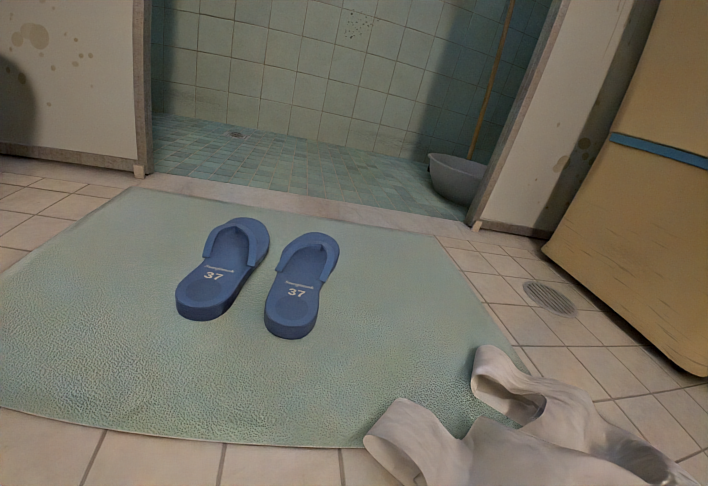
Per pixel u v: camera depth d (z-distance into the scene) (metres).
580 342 0.465
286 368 0.304
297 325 0.332
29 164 0.561
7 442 0.175
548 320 0.504
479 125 1.363
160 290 0.358
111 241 0.416
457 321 0.439
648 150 0.521
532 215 0.819
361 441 0.253
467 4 1.255
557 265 0.748
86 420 0.209
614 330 0.521
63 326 0.275
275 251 0.500
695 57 0.430
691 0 0.422
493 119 1.537
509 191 0.771
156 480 0.193
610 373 0.408
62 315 0.286
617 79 0.651
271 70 1.302
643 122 0.533
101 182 0.578
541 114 0.676
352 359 0.334
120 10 0.478
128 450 0.204
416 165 1.494
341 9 1.217
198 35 1.193
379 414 0.280
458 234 0.766
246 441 0.231
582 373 0.397
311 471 0.227
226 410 0.250
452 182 0.972
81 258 0.368
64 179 0.555
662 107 0.496
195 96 1.313
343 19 1.236
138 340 0.288
